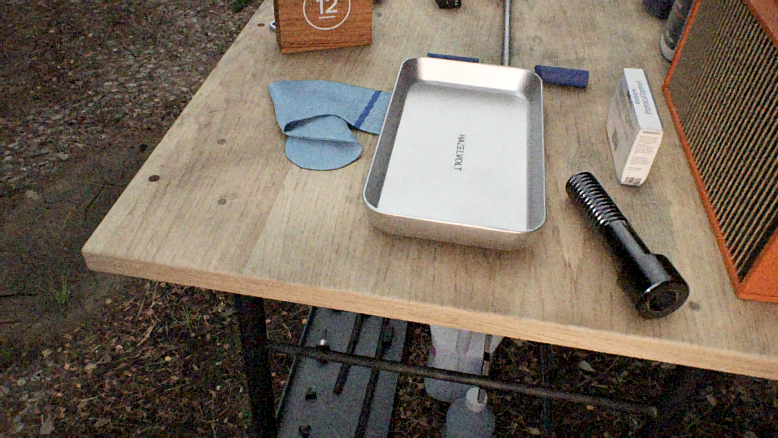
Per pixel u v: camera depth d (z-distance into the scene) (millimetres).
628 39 769
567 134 615
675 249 504
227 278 470
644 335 440
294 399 1291
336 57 706
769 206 450
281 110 605
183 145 576
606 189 556
